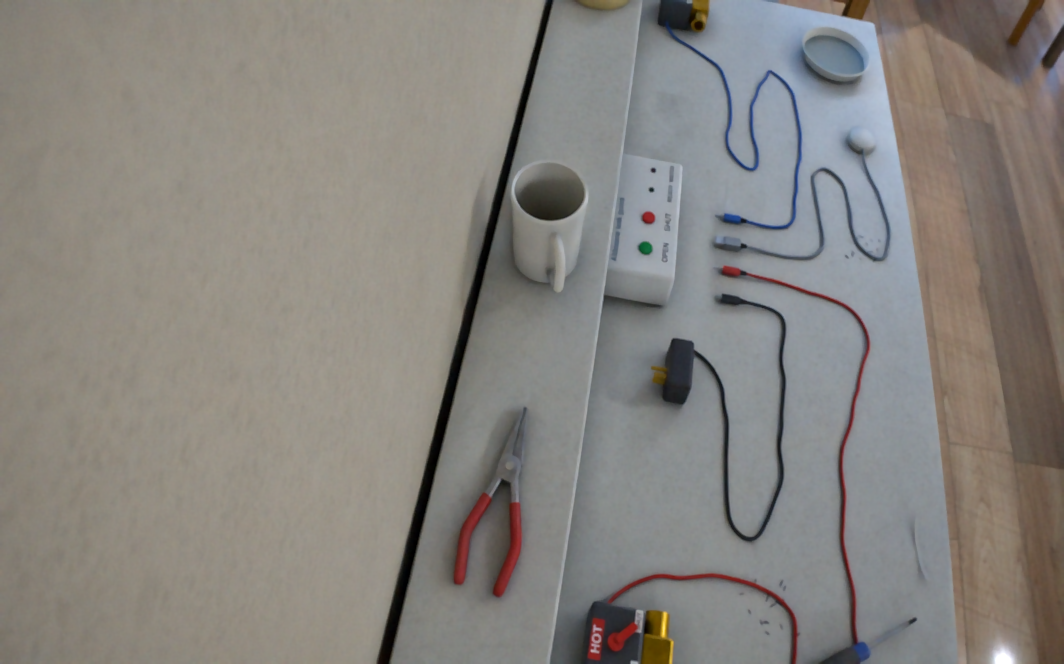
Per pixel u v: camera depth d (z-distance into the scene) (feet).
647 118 3.635
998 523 5.084
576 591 2.428
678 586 2.440
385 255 1.429
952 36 8.242
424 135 1.581
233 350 0.848
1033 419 5.546
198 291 0.748
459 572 1.938
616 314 3.016
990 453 5.387
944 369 5.786
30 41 0.457
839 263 3.184
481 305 2.441
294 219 0.969
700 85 3.782
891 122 3.691
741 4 4.187
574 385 2.292
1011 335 5.977
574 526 2.547
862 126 3.664
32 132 0.476
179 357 0.728
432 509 2.073
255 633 1.024
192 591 0.816
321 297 1.116
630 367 2.887
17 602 0.517
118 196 0.589
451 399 2.463
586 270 2.526
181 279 0.711
